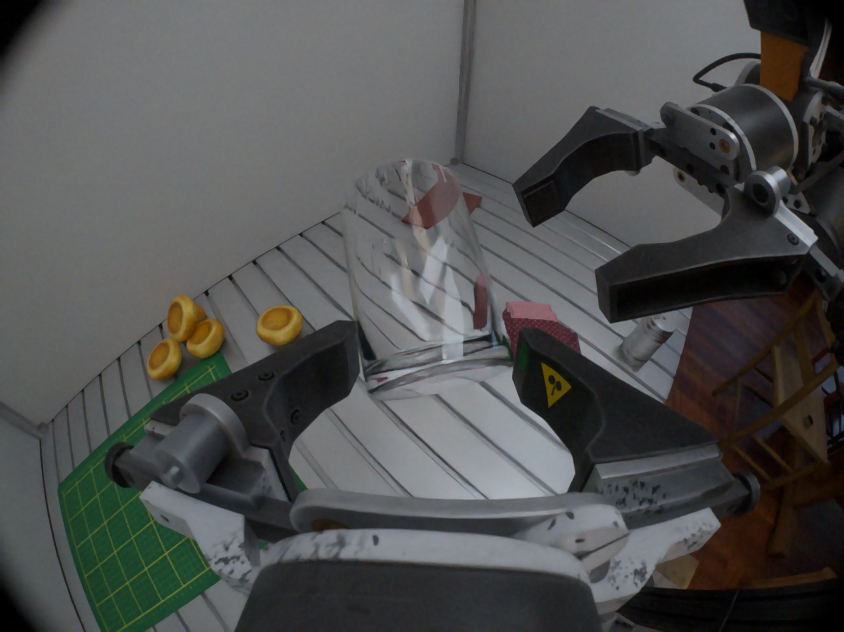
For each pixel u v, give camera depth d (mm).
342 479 329
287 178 519
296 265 568
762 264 77
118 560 205
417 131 677
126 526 240
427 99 629
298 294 509
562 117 559
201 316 456
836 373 654
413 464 344
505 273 548
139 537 236
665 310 97
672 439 59
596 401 78
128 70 199
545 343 113
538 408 111
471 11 494
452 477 335
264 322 425
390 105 574
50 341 275
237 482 51
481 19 507
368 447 356
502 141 711
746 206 71
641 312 102
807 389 478
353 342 126
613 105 462
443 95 652
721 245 73
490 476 335
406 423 377
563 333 449
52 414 304
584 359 101
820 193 80
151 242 379
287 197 545
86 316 326
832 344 120
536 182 135
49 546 159
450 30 523
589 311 497
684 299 93
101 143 230
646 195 527
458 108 712
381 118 582
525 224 650
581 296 518
